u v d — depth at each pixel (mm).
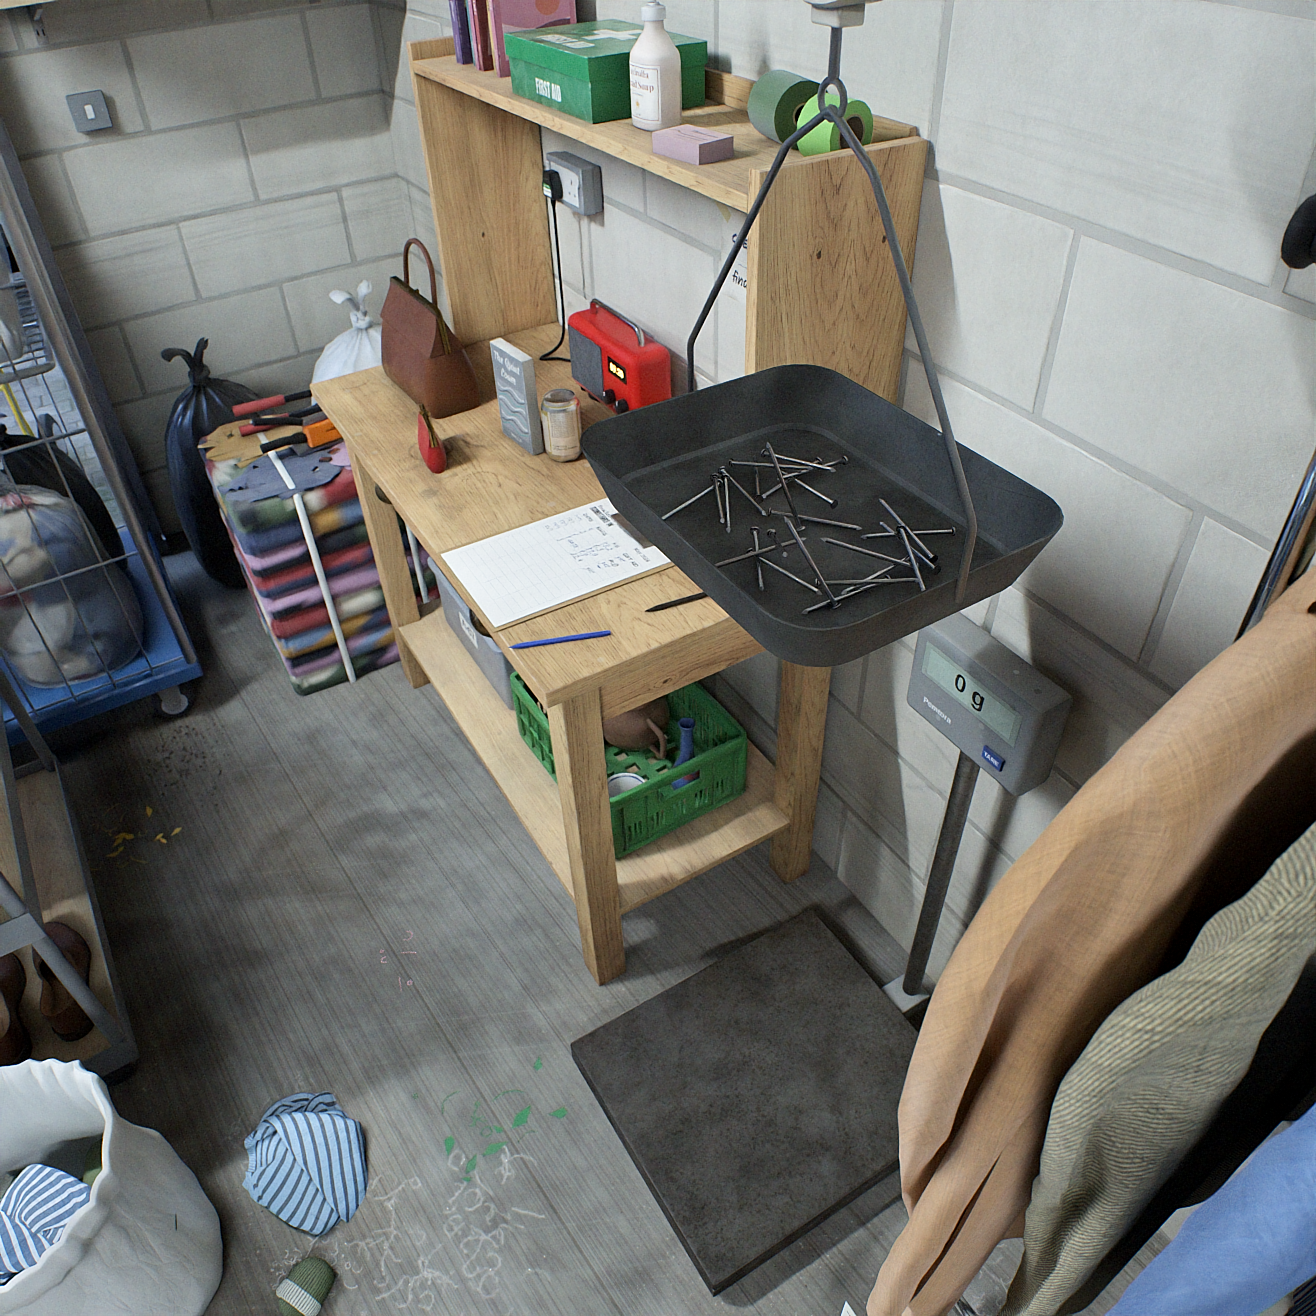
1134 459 1062
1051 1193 542
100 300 2612
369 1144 1651
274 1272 1498
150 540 2748
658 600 1451
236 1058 1772
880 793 1771
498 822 2176
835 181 1101
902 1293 711
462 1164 1623
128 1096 1718
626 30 1445
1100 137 954
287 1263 1508
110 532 2504
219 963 1922
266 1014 1838
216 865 2104
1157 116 896
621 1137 1602
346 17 2545
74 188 2438
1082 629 1218
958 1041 474
